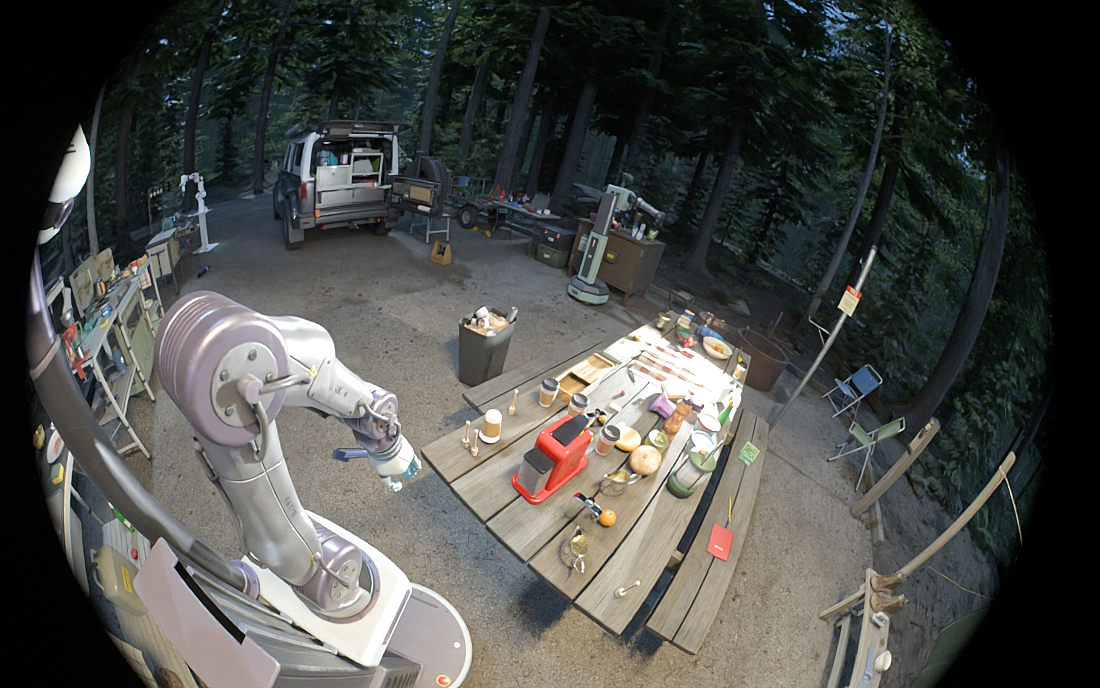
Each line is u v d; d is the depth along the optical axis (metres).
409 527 1.303
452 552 1.259
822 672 0.596
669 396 1.337
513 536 0.721
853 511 1.700
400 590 0.353
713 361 1.826
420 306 3.077
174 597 0.067
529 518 0.776
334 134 2.713
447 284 3.651
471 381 2.221
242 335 0.123
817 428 2.826
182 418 1.159
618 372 1.471
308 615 0.259
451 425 1.925
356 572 0.293
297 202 3.137
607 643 0.992
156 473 0.778
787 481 2.032
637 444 1.041
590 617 0.580
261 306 2.416
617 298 4.521
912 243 2.722
